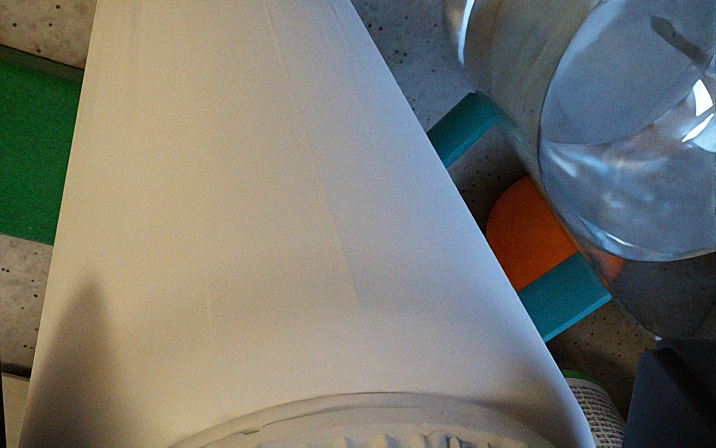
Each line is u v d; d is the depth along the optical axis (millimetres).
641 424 89
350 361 82
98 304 97
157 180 112
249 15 155
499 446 81
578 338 426
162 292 92
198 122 121
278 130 117
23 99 287
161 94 133
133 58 152
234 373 80
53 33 296
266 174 107
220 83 131
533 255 336
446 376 84
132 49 157
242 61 137
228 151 113
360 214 101
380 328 84
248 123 119
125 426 81
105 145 131
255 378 80
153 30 158
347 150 115
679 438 80
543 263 335
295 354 81
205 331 84
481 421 80
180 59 142
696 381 82
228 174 108
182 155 115
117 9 185
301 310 84
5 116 289
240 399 80
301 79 133
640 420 90
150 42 154
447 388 84
